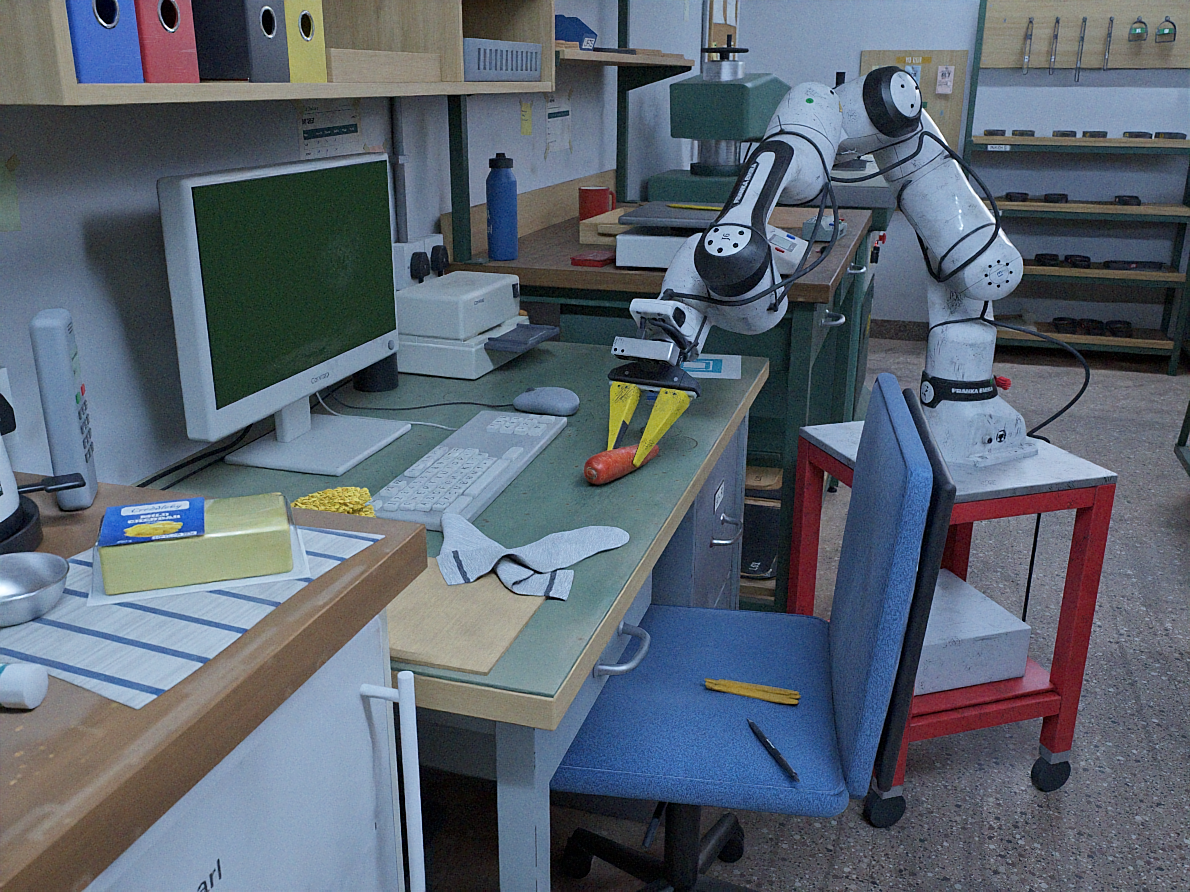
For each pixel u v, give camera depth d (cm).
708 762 132.2
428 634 103.5
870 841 188.1
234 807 69.2
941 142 167.1
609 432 148.4
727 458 197.3
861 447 150.2
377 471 147.7
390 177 206.7
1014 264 170.2
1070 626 189.8
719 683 146.8
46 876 51.8
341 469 145.6
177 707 63.0
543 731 102.4
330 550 83.7
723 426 167.5
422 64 159.1
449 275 207.3
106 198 136.3
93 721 61.6
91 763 57.9
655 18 379.1
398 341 194.1
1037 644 254.1
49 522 89.1
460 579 114.4
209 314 128.6
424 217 222.2
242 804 70.0
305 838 78.3
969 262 170.3
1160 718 224.8
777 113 159.8
